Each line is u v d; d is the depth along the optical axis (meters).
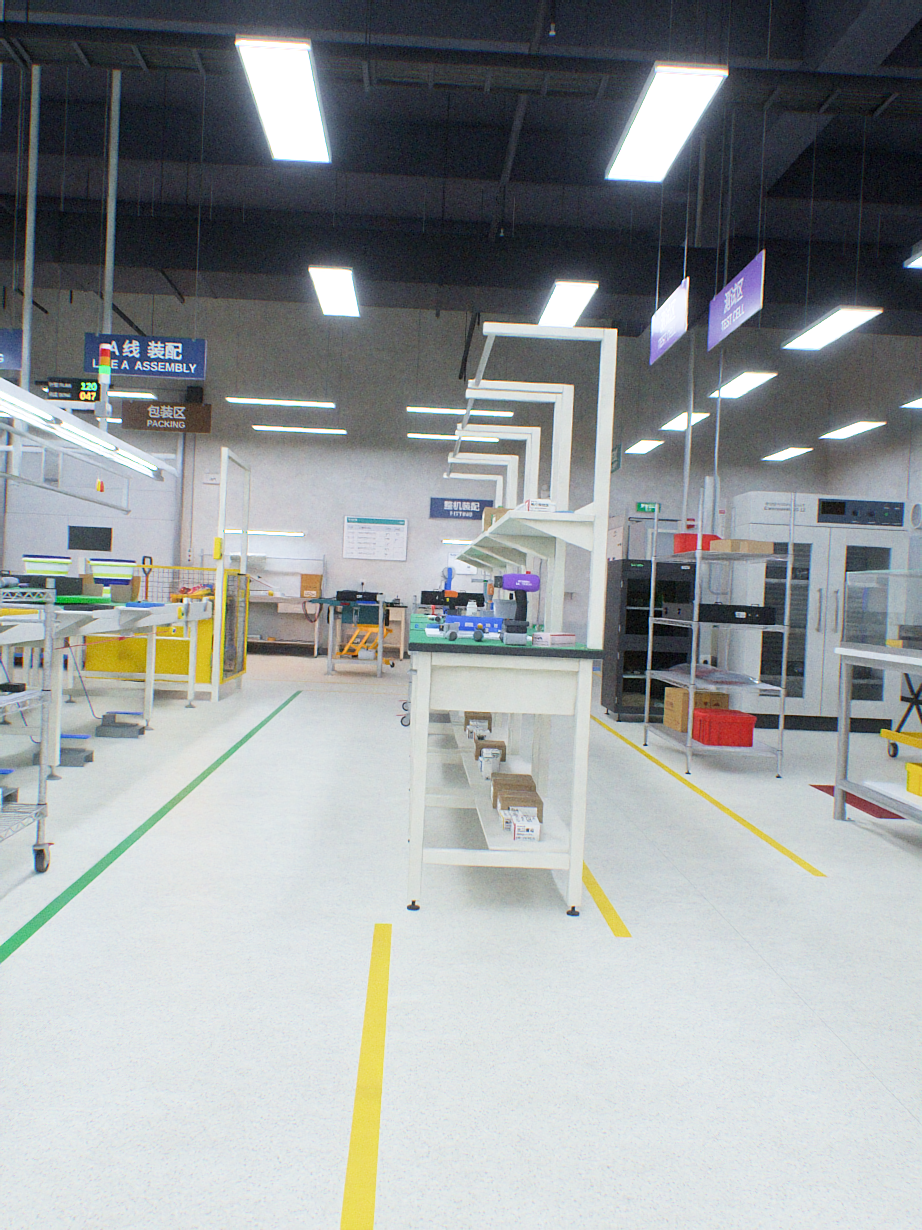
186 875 3.630
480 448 15.933
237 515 15.836
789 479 16.095
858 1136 2.036
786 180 10.845
